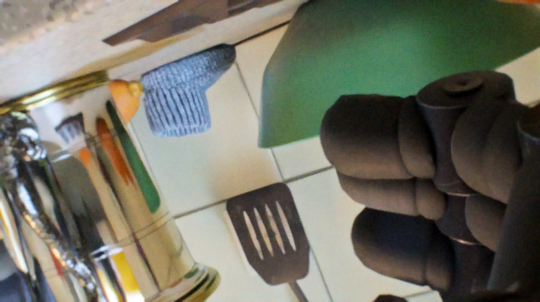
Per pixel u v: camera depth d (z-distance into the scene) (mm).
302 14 605
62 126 422
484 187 103
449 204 131
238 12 318
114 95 602
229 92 891
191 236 958
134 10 251
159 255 437
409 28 540
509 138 97
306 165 877
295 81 573
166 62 686
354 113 116
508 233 77
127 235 428
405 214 148
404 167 114
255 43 865
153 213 444
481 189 105
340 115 117
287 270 855
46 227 382
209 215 941
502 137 98
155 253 436
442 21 541
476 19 545
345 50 549
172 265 442
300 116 566
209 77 733
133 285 426
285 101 580
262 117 618
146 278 429
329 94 550
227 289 956
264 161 896
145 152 953
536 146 90
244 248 871
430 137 110
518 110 99
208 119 723
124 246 427
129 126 953
